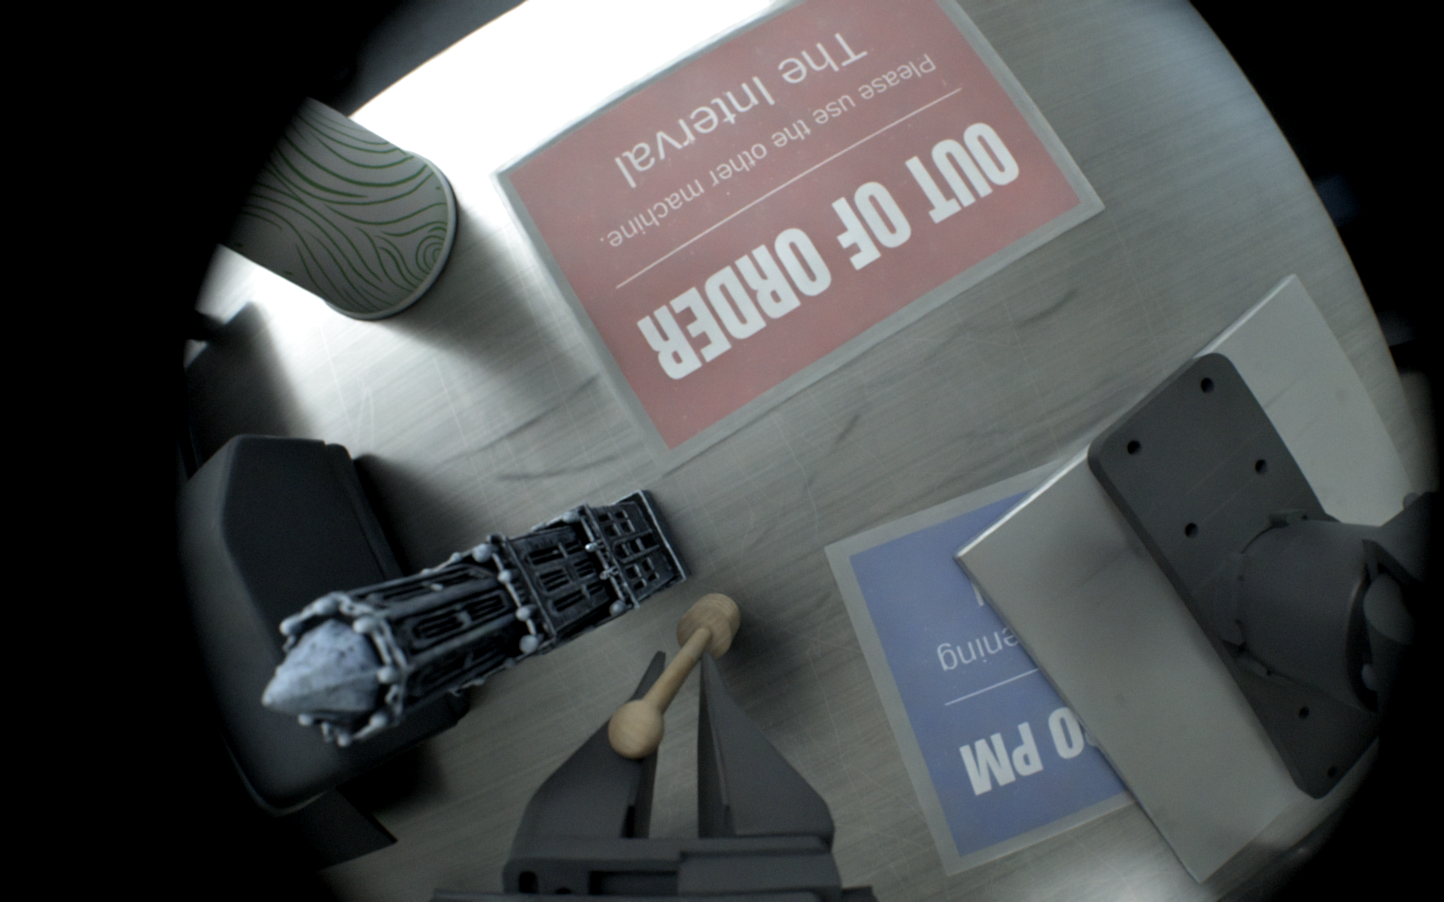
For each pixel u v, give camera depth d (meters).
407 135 0.222
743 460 0.223
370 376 0.224
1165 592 0.212
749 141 0.219
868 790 0.225
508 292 0.223
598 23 0.220
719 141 0.220
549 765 0.226
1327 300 0.218
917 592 0.222
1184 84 0.218
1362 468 0.210
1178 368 0.210
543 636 0.118
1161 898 0.224
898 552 0.222
